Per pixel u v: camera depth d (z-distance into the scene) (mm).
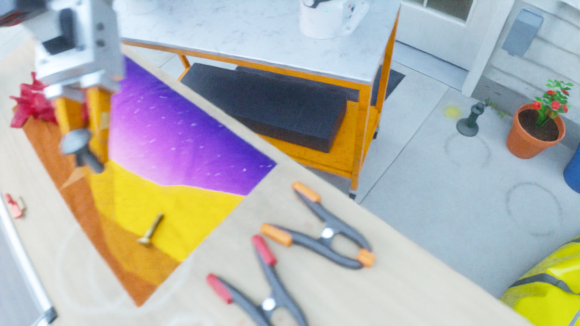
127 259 451
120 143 571
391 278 390
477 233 1212
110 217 492
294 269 413
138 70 677
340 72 771
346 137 1276
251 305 377
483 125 1466
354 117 1323
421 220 1275
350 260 388
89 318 412
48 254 473
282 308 390
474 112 1341
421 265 393
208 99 1357
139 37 982
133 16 1062
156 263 442
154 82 647
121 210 496
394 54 1785
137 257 450
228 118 567
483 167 1354
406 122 1535
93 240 474
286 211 458
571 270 843
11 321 417
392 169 1414
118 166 544
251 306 376
